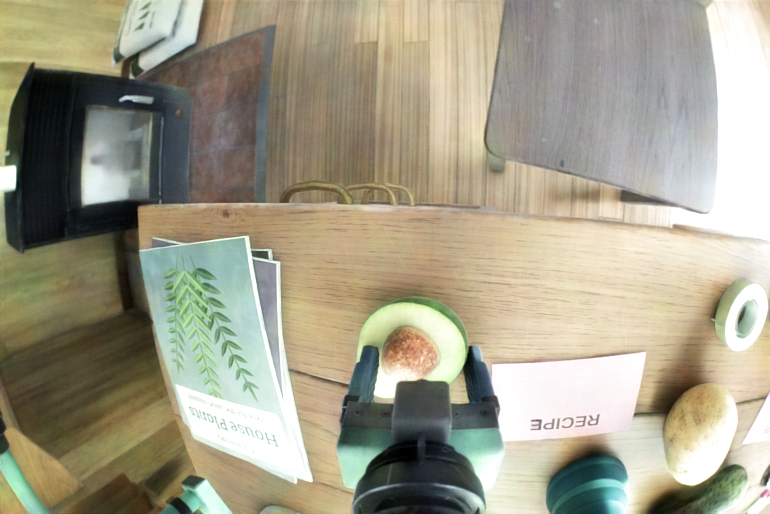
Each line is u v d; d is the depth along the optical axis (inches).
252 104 43.82
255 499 15.25
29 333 35.26
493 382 9.69
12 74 24.01
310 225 10.82
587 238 8.32
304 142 42.58
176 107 43.56
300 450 12.63
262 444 12.83
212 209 12.13
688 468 5.67
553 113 17.62
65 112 25.19
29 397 23.56
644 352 8.04
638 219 31.55
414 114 37.72
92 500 13.37
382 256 10.23
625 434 8.57
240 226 11.77
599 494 7.38
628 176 16.73
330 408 11.87
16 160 19.37
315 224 10.76
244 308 11.58
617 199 32.12
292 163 43.60
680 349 7.67
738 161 25.01
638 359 8.13
